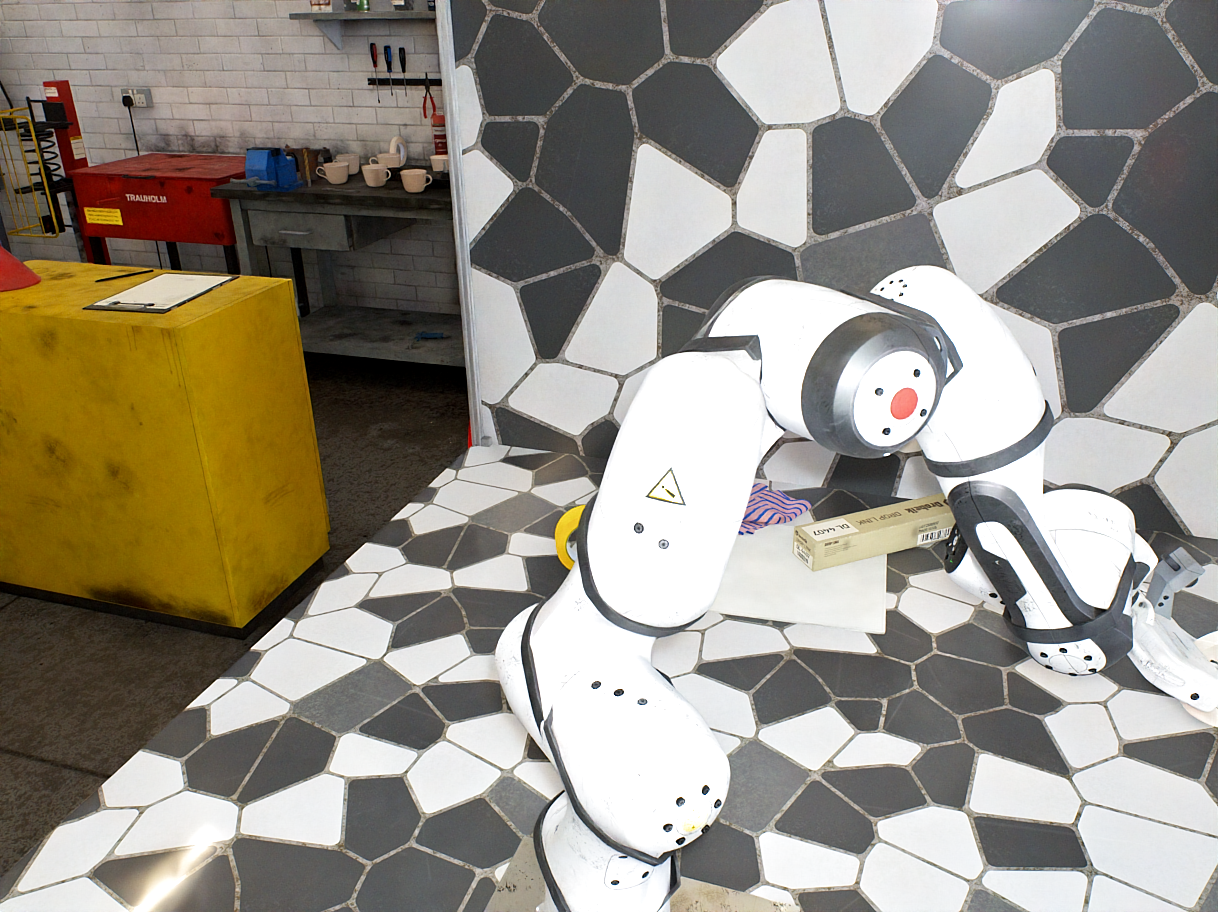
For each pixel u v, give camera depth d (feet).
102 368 8.158
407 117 14.819
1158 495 5.614
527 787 3.974
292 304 9.095
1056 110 5.008
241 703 4.474
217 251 16.854
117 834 3.792
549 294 6.335
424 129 14.814
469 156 6.131
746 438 2.330
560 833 2.626
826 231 5.617
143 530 8.792
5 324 8.291
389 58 14.436
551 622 2.569
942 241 5.438
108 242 17.489
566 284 6.269
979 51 5.013
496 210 6.219
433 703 4.449
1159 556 5.452
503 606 5.131
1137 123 4.918
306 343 14.513
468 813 3.855
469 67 5.902
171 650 8.913
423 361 14.019
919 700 4.407
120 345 7.997
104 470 8.636
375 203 12.869
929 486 6.032
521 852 3.619
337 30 14.504
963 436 2.639
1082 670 2.961
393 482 11.845
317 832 3.783
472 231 6.331
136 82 16.000
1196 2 4.645
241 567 8.811
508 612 5.082
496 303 6.485
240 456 8.623
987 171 5.224
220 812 3.884
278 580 9.364
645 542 2.343
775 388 2.367
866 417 2.206
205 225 14.414
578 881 2.671
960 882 3.520
